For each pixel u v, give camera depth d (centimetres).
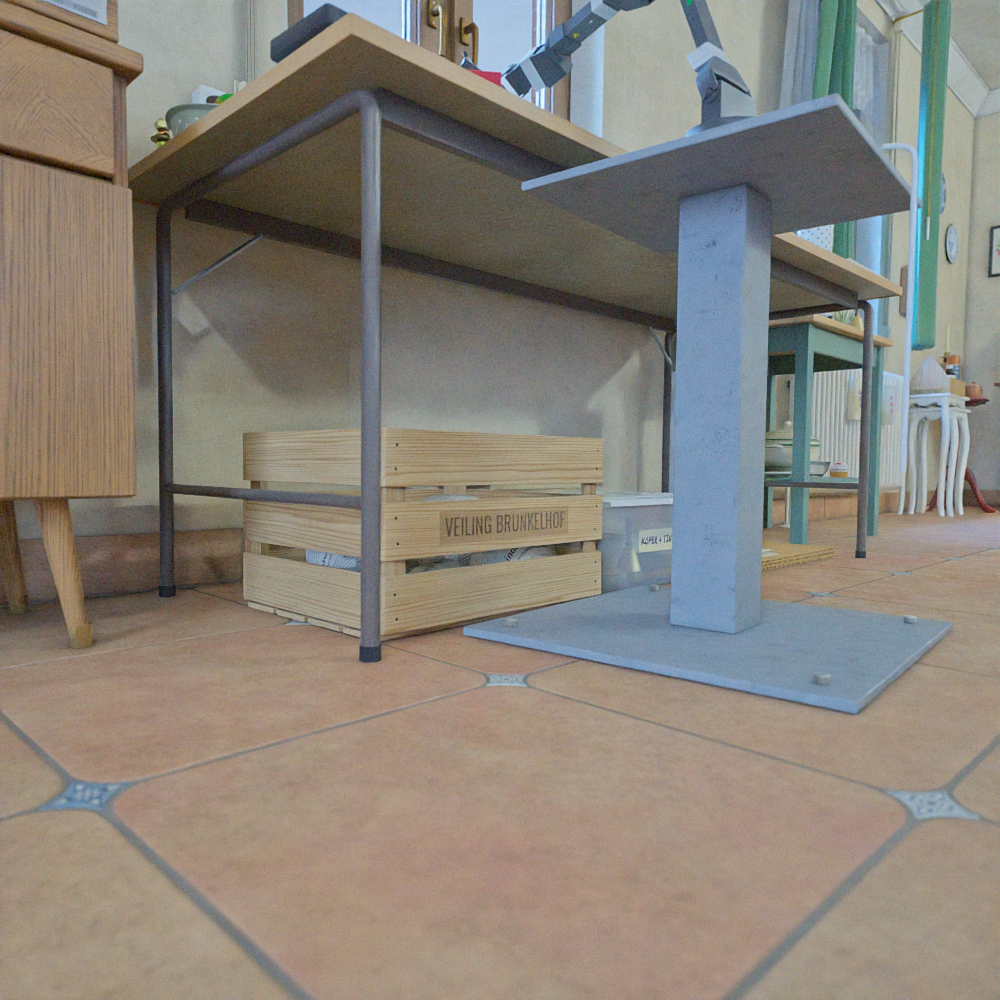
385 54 90.8
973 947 41.1
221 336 156.8
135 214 144.2
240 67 157.4
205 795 58.3
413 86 98.3
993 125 510.7
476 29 209.1
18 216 92.6
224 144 117.1
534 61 140.7
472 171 126.5
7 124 91.5
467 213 147.7
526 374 221.0
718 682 88.0
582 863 48.9
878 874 48.1
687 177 104.7
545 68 140.9
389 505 106.3
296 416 169.5
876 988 37.7
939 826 54.7
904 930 42.4
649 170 102.4
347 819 54.5
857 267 190.0
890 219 418.3
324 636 111.3
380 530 97.6
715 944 40.9
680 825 54.2
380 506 97.4
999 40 445.3
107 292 99.8
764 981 38.1
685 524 113.8
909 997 37.1
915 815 56.6
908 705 82.3
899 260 430.8
